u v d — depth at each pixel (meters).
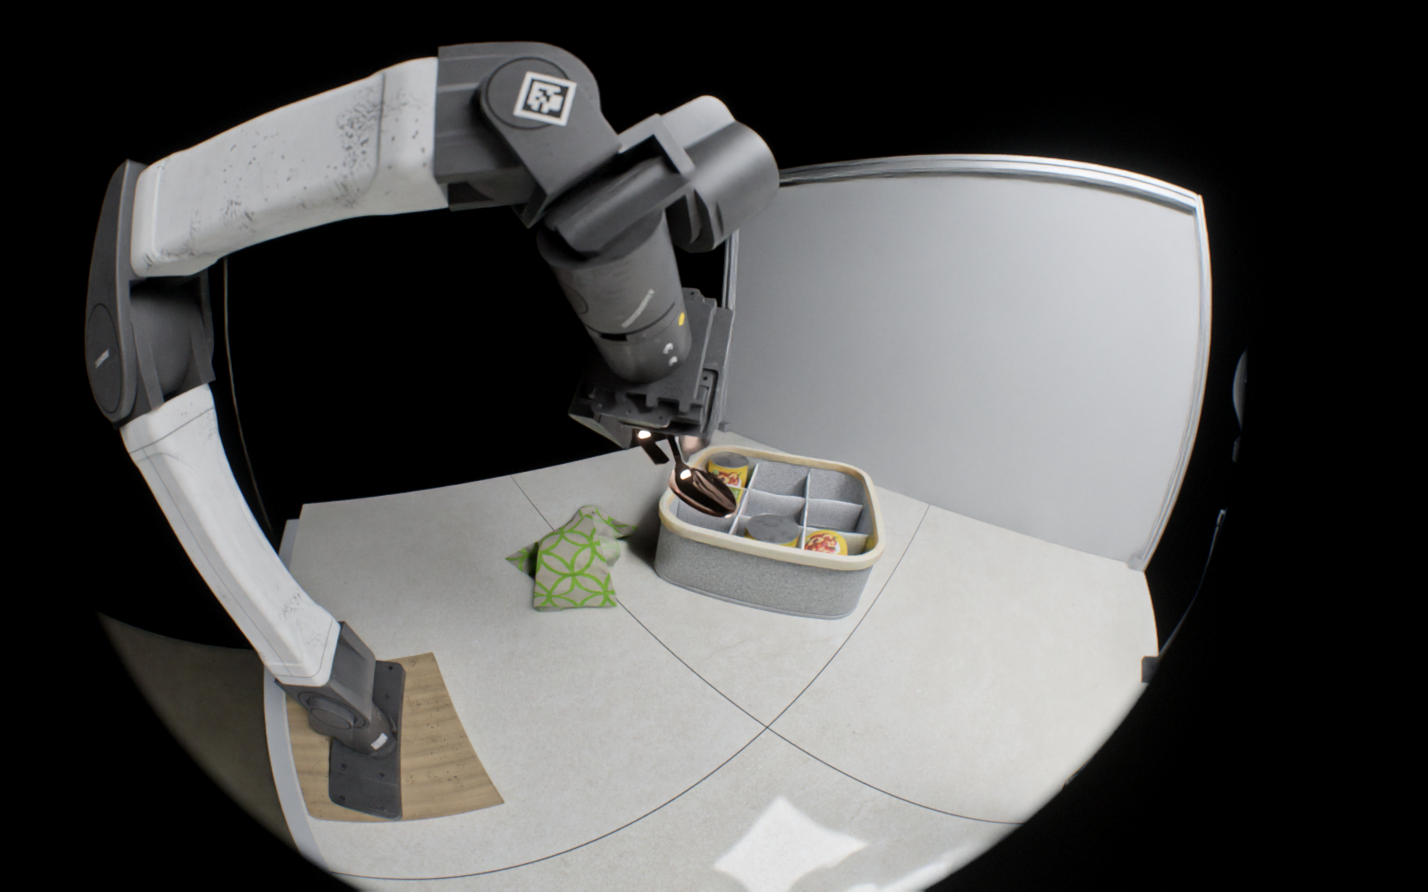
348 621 0.292
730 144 0.159
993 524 0.501
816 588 0.387
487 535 0.551
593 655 0.342
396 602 0.357
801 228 0.889
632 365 0.208
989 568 0.385
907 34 0.634
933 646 0.281
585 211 0.144
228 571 0.089
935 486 0.630
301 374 0.749
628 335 0.181
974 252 0.546
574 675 0.309
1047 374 0.427
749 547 0.415
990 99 0.510
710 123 0.161
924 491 0.651
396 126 0.100
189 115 0.308
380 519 0.525
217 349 0.562
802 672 0.302
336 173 0.099
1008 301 0.495
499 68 0.103
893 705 0.217
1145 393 0.210
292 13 0.420
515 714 0.243
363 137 0.098
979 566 0.400
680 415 0.218
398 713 0.186
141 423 0.056
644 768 0.194
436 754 0.160
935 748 0.132
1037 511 0.416
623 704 0.274
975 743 0.106
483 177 0.124
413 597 0.376
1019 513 0.453
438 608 0.370
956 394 0.601
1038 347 0.444
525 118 0.112
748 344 1.059
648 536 0.597
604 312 0.165
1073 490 0.349
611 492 0.741
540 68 0.109
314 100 0.087
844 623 0.369
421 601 0.373
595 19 1.048
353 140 0.098
